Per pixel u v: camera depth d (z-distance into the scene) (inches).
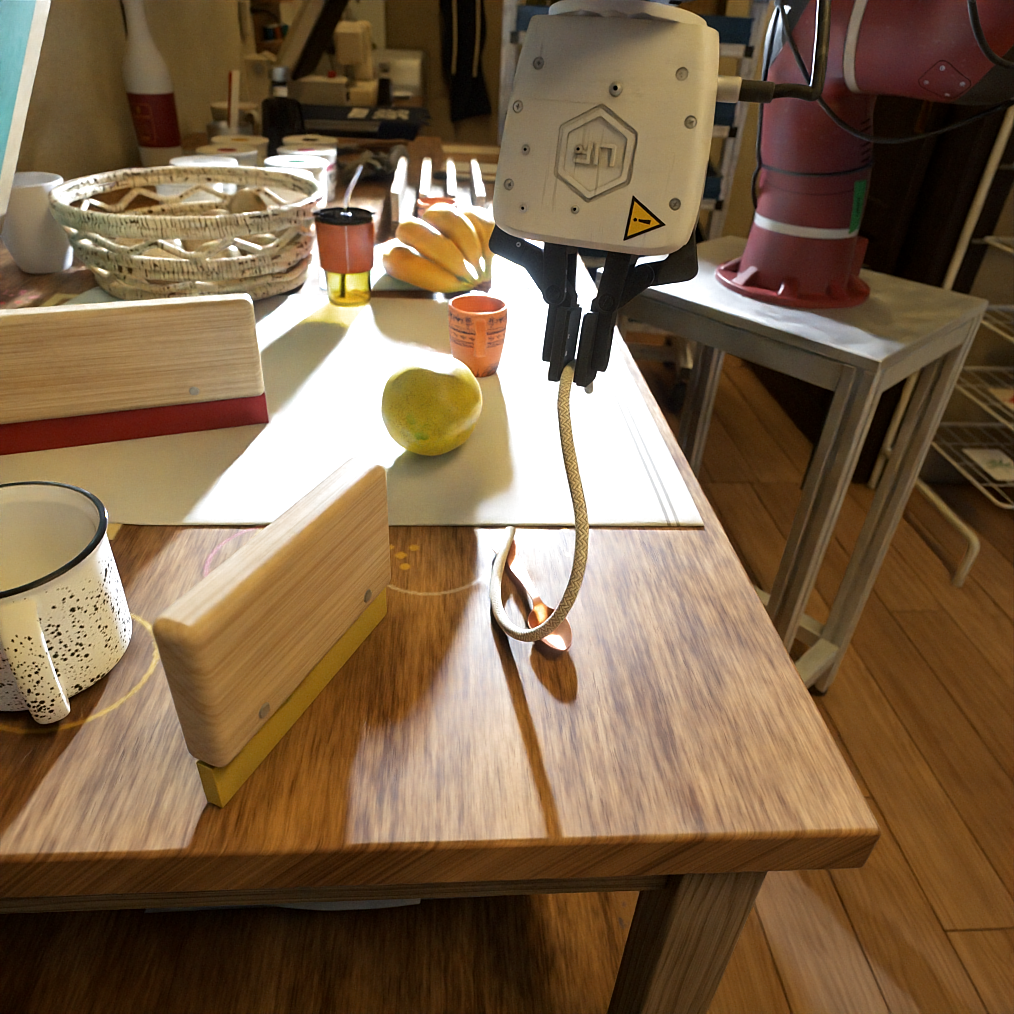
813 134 36.35
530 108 14.28
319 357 29.18
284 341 30.34
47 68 46.42
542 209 14.76
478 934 25.40
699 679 16.16
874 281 43.95
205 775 12.67
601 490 22.09
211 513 20.26
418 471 22.52
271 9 105.08
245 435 23.84
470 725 14.85
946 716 57.36
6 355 20.54
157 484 21.28
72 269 36.85
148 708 14.82
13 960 24.05
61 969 23.90
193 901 15.41
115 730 14.35
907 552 74.93
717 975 17.59
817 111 35.47
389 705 15.17
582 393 27.55
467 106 165.73
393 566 18.86
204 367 22.63
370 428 24.61
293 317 32.61
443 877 13.22
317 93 93.56
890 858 47.38
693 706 15.52
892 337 36.26
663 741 14.74
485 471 22.70
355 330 31.69
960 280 73.00
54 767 13.62
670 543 20.23
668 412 98.54
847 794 13.93
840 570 71.96
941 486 85.98
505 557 18.79
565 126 14.16
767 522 78.18
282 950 24.68
